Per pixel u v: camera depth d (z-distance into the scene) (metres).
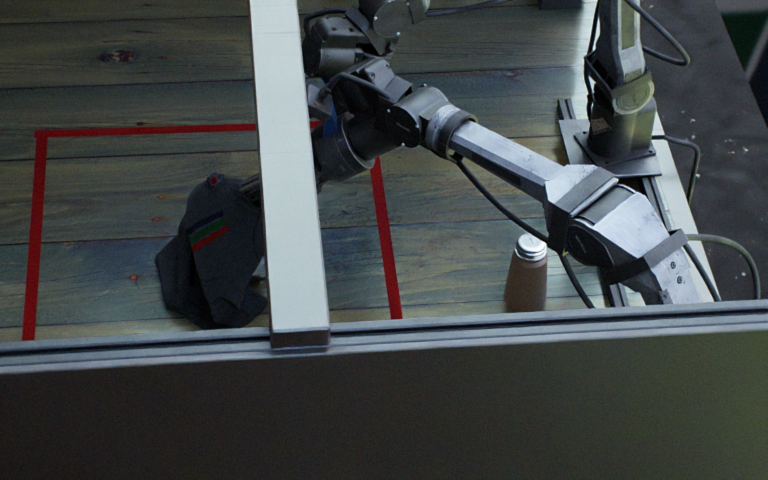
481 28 2.631
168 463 1.049
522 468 1.090
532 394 1.039
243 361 0.990
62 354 0.987
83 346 0.994
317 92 1.976
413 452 1.067
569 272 1.821
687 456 1.098
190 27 2.612
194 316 2.160
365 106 1.976
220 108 2.471
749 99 3.765
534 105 2.496
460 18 2.649
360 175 2.372
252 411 1.023
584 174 1.826
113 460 1.041
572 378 1.032
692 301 1.788
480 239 2.283
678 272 1.777
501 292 2.210
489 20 2.647
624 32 2.214
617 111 2.289
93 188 2.336
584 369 1.027
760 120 3.712
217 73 2.531
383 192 2.347
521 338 1.006
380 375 1.012
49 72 2.520
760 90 16.280
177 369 0.989
